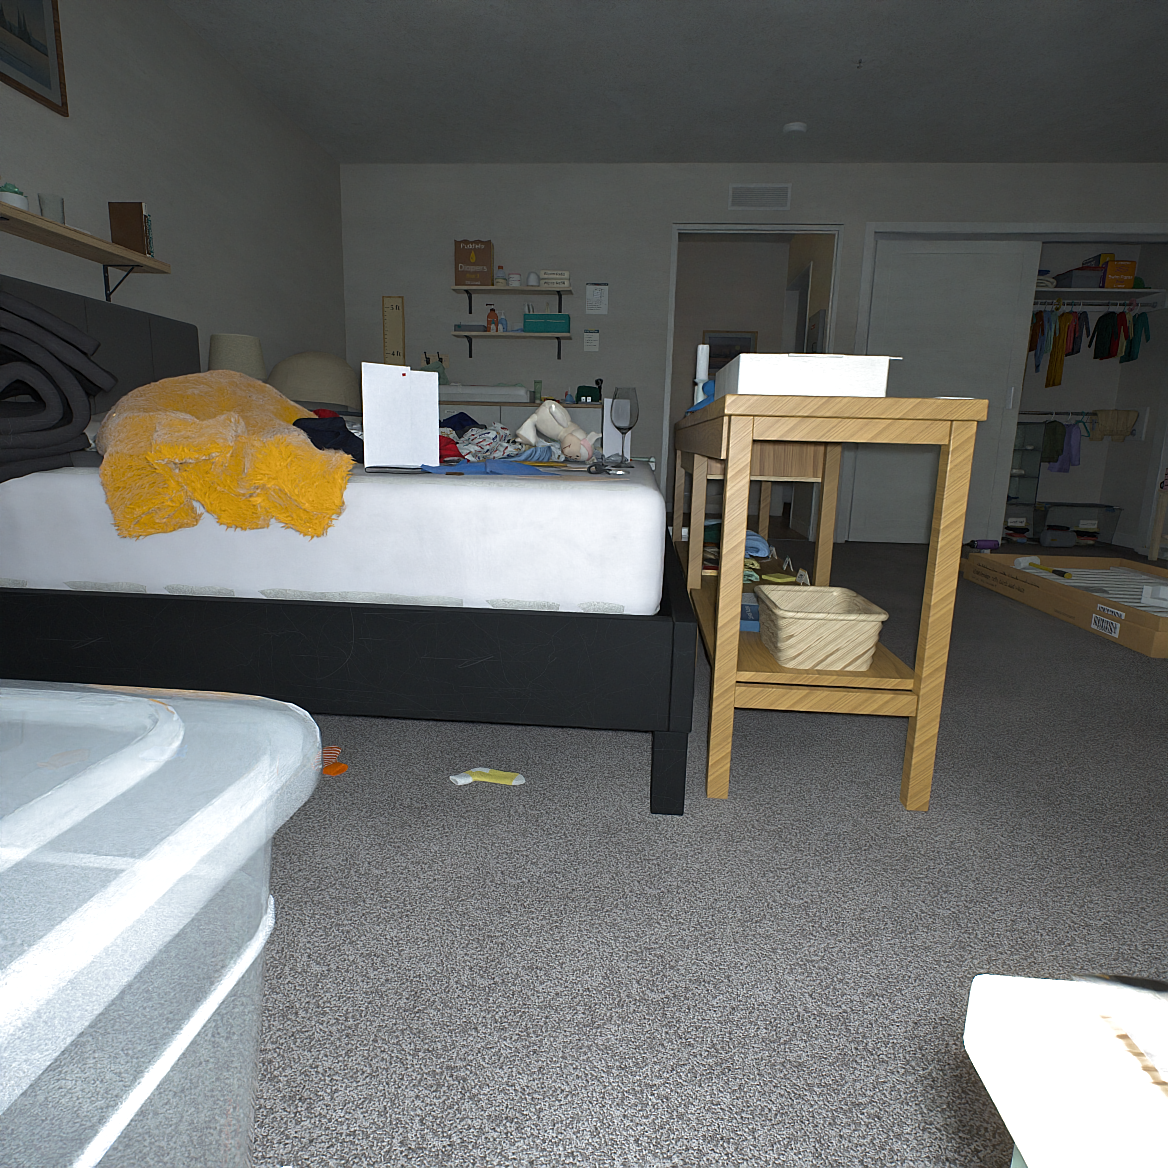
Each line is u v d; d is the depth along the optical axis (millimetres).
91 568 1379
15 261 2430
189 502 1311
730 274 6616
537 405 4601
